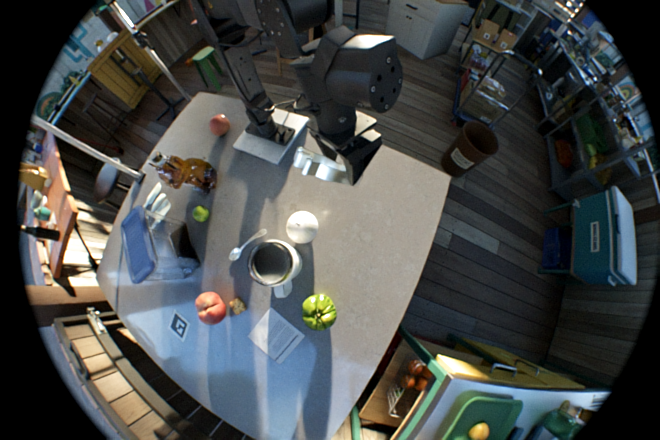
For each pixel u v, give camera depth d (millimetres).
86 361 253
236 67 297
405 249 501
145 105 1854
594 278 706
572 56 934
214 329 439
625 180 672
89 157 1480
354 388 399
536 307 1121
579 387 303
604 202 689
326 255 499
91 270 570
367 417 663
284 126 583
